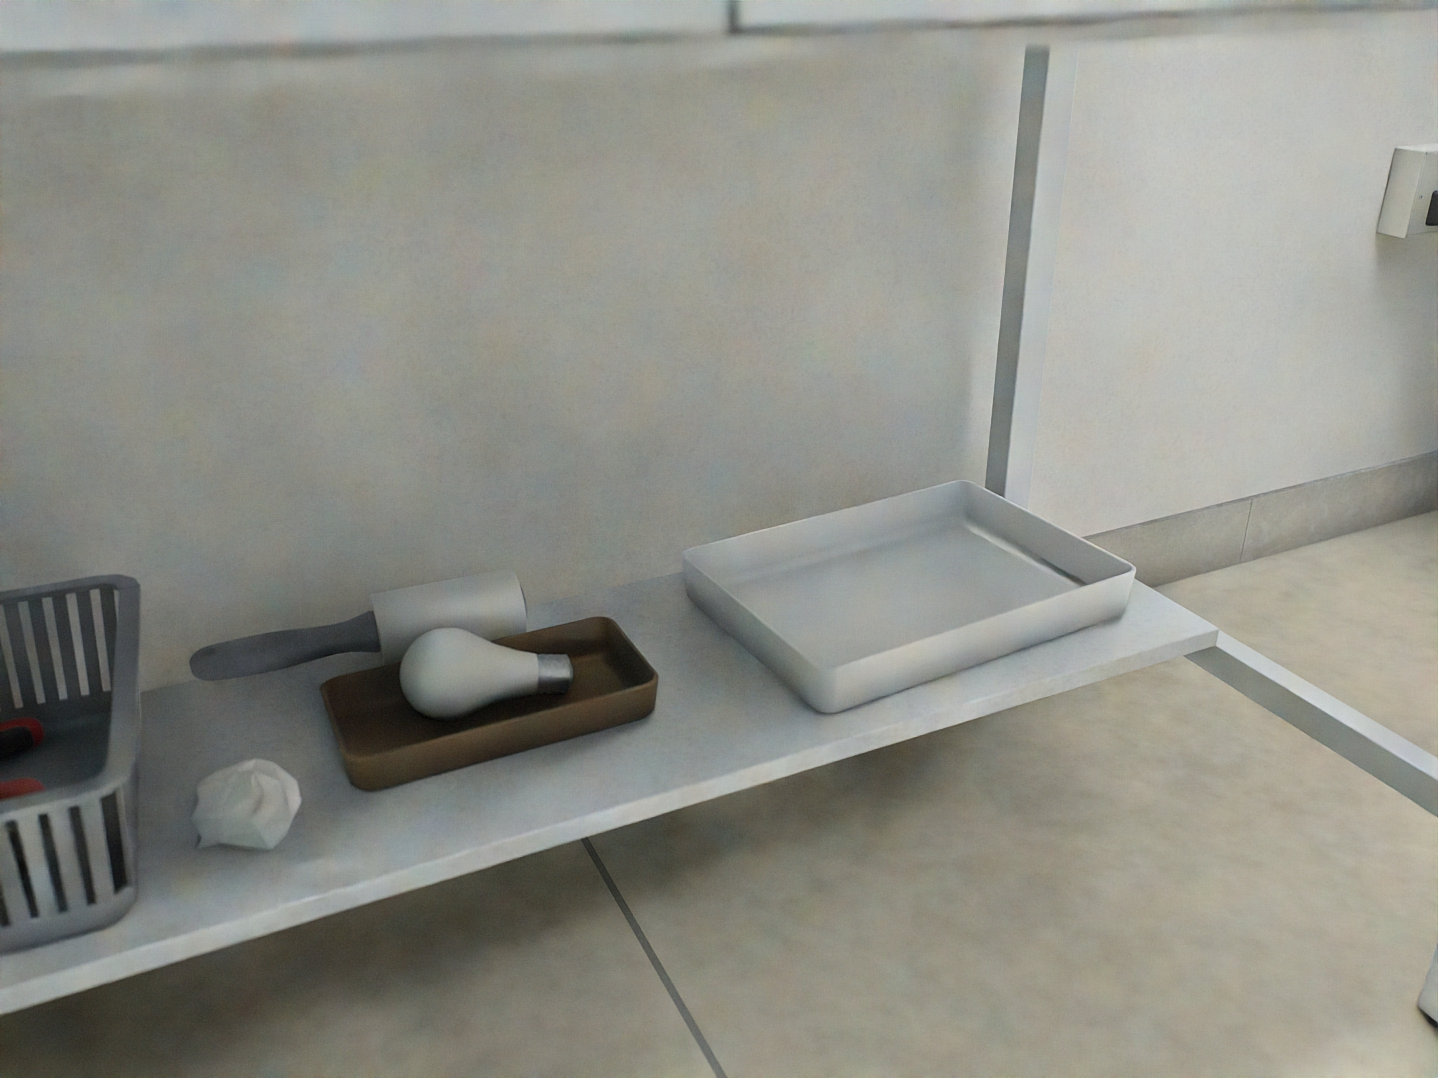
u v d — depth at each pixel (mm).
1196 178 1139
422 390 899
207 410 839
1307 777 1026
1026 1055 771
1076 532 1257
